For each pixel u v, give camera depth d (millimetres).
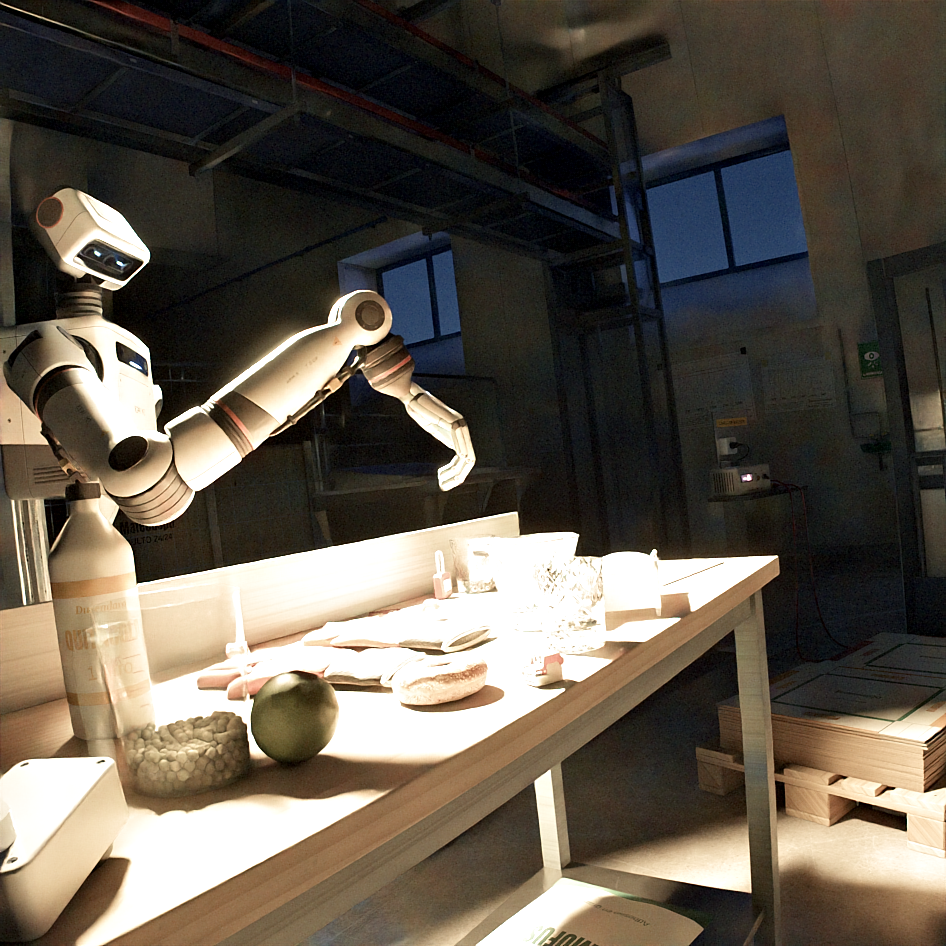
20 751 670
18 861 349
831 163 5875
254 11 3481
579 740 821
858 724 1946
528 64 7431
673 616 997
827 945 1455
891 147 5594
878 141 5646
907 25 5421
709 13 6331
